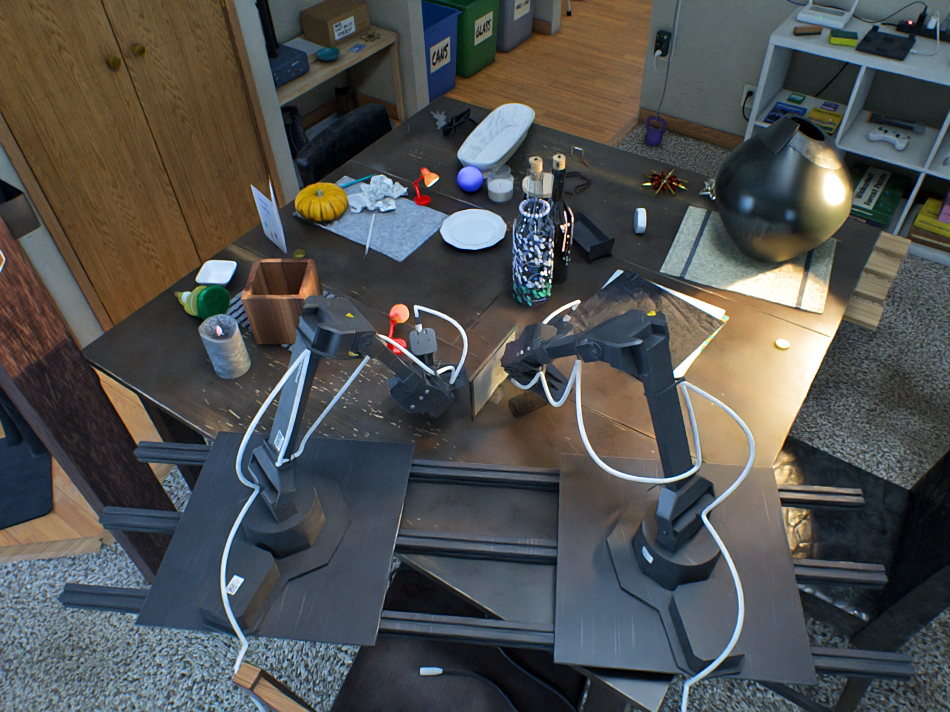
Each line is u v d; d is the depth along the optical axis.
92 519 2.362
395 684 1.387
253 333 1.581
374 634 1.121
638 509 1.252
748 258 1.772
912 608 1.334
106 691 1.988
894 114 3.262
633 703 1.089
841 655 1.089
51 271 2.609
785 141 1.540
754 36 3.408
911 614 1.345
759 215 1.582
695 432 1.043
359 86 4.129
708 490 1.120
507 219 1.910
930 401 2.624
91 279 2.757
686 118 3.861
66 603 1.191
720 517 1.247
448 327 1.636
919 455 2.464
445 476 1.332
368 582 1.180
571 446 1.403
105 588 1.189
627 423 1.438
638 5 5.146
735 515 1.249
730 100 3.662
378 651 1.430
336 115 4.117
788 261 1.761
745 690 1.954
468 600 1.206
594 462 1.332
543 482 1.315
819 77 3.351
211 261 1.774
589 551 1.209
